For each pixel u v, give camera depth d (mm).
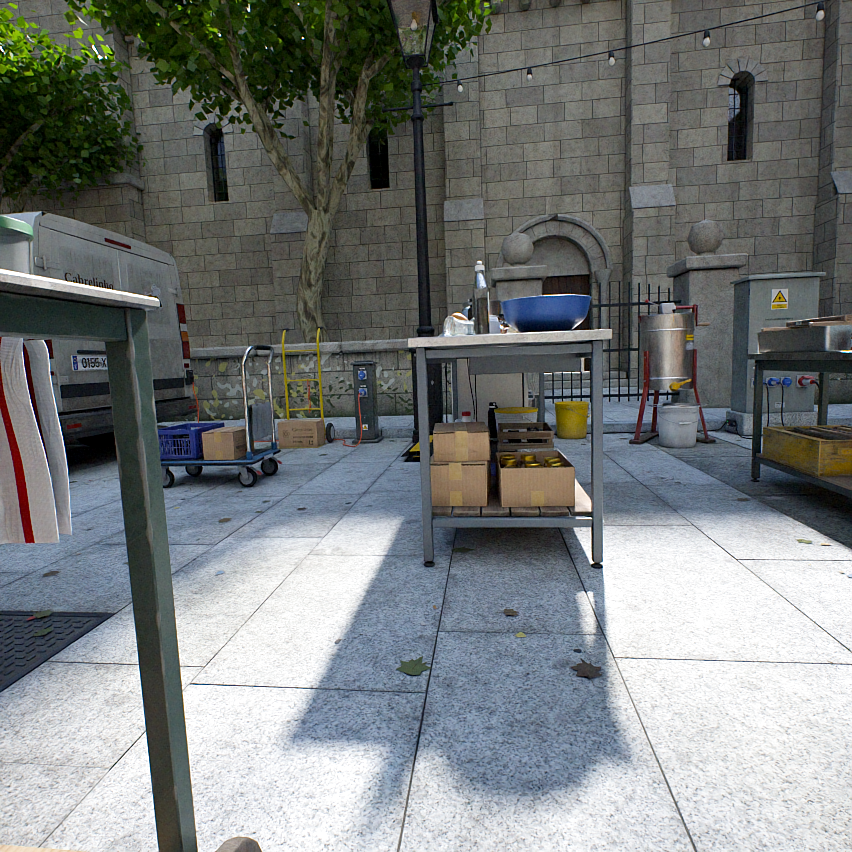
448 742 1068
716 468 3467
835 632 1424
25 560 2227
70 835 886
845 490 2282
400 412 6732
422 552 2140
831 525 2276
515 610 1618
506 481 2015
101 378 4281
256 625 1585
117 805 943
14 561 2220
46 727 1161
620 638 1435
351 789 959
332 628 1549
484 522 1943
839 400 6113
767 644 1378
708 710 1134
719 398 6189
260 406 3532
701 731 1072
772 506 2590
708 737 1055
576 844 835
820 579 1752
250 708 1198
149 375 550
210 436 3397
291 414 6905
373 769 1004
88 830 894
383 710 1173
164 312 5135
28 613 1724
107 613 1703
